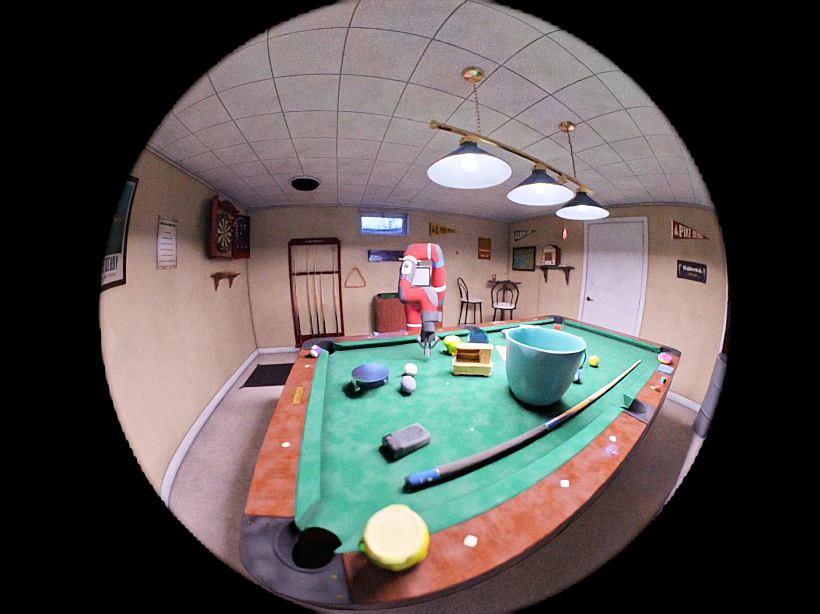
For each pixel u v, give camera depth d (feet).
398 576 0.575
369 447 1.714
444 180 2.765
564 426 1.805
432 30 1.242
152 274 2.625
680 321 4.117
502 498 1.052
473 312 13.033
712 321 2.564
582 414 1.926
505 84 2.183
